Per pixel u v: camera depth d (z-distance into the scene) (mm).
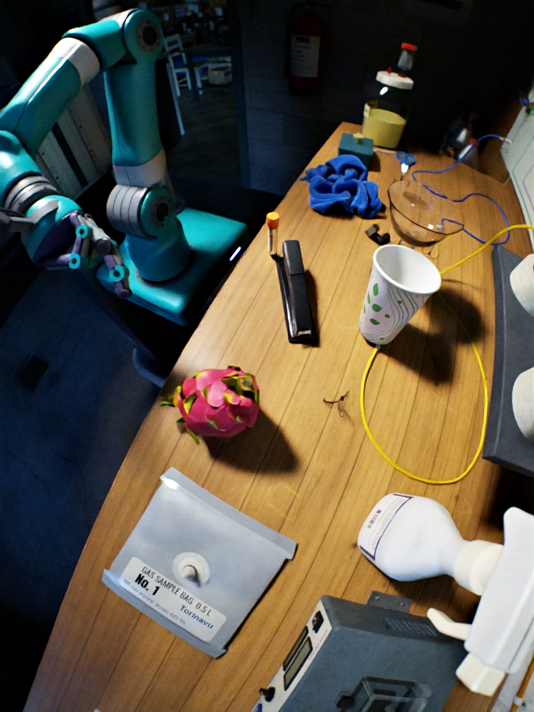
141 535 262
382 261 303
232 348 358
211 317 376
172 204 460
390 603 230
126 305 762
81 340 1353
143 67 244
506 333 210
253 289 393
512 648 55
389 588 240
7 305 1473
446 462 295
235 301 385
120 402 1221
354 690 139
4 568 841
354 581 247
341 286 394
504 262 246
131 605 231
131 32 188
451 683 128
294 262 345
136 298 585
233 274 404
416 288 307
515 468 171
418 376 340
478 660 61
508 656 53
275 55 902
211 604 230
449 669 137
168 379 343
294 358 352
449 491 281
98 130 401
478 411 318
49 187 199
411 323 370
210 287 613
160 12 2731
